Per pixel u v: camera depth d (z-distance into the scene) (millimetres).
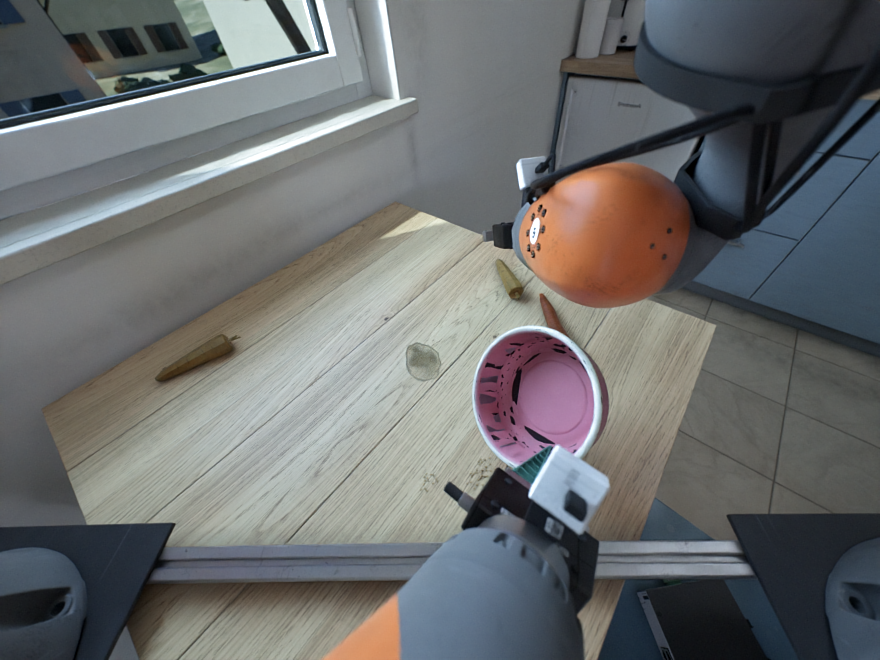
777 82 160
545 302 602
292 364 559
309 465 443
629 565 330
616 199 231
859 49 145
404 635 137
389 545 352
